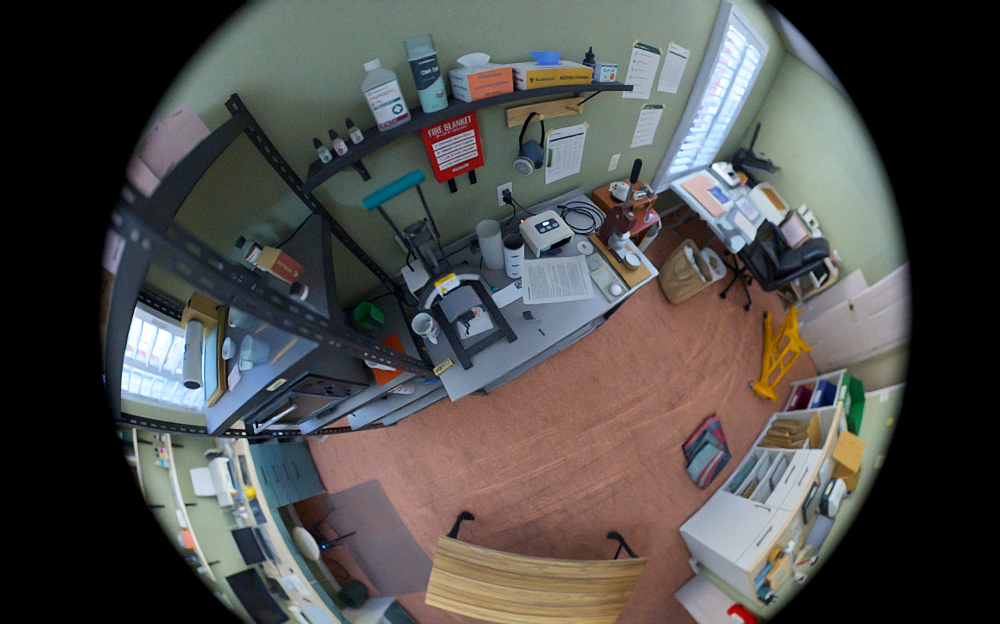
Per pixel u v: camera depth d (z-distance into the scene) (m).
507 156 0.754
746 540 0.452
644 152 1.056
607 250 0.970
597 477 1.346
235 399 0.315
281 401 0.476
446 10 0.225
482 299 0.893
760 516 0.516
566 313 0.893
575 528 1.202
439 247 0.706
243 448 0.807
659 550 0.996
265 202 0.385
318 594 0.440
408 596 0.929
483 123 0.590
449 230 0.949
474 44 0.340
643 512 1.180
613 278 0.930
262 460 0.901
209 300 0.355
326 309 0.381
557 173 0.951
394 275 0.990
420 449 1.501
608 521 1.194
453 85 0.408
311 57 0.181
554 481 1.367
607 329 1.746
